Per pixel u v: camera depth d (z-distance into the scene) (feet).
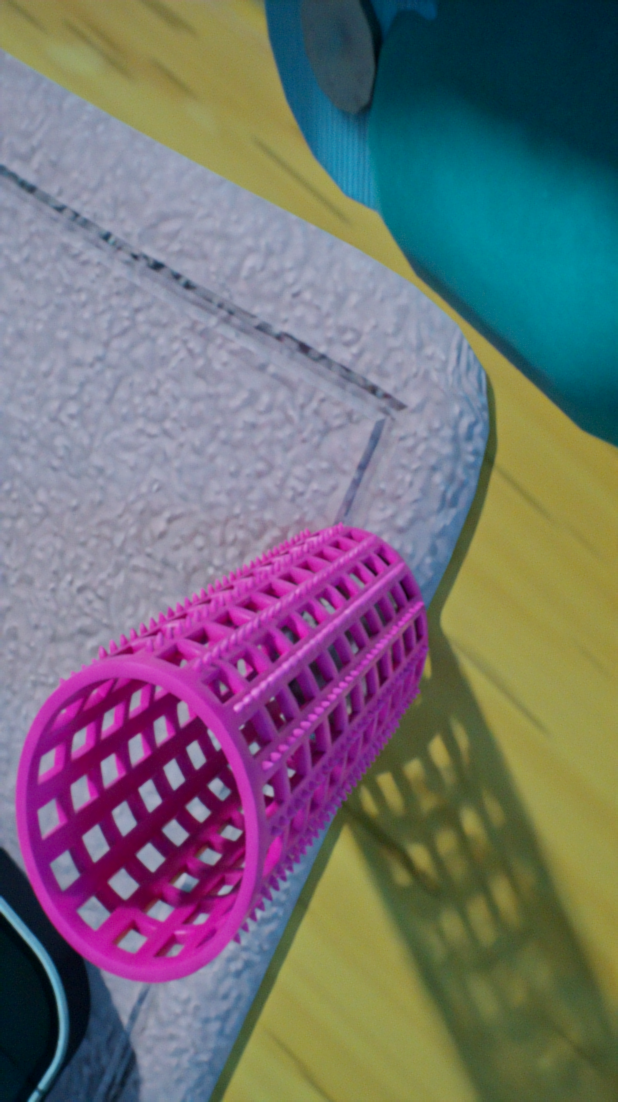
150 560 0.553
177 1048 0.578
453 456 0.513
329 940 0.557
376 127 0.196
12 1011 0.561
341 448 0.525
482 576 0.520
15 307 0.556
